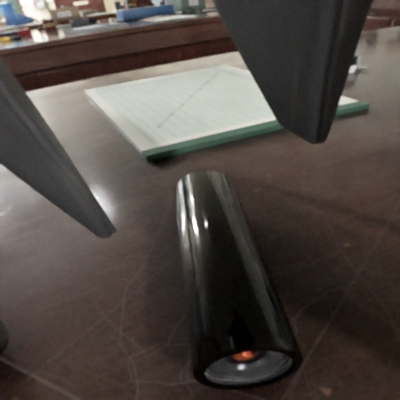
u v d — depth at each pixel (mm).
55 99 479
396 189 205
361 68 471
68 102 457
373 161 238
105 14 3496
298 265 160
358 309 135
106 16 3511
